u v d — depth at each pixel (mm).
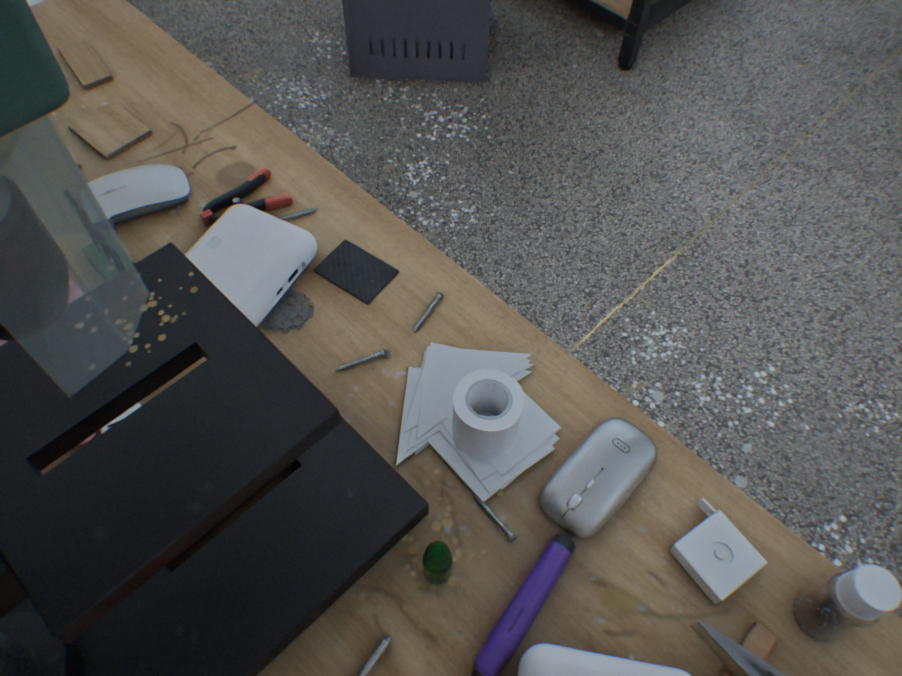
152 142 794
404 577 532
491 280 1825
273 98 2216
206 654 474
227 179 763
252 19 2448
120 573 318
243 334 390
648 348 1714
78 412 362
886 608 441
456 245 1889
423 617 517
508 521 557
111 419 376
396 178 2026
